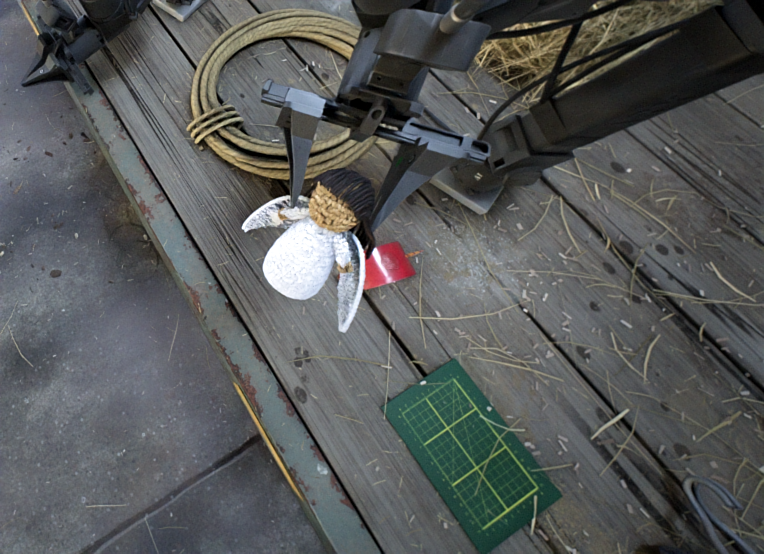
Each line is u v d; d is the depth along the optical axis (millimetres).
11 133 1780
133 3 581
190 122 707
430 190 630
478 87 692
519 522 469
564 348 536
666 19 562
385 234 608
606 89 401
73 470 1285
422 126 296
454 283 575
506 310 557
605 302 553
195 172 670
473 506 477
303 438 518
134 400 1349
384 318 567
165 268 1508
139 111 722
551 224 598
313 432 520
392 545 472
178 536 1204
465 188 606
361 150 640
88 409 1348
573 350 532
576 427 502
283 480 1238
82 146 1731
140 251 1540
